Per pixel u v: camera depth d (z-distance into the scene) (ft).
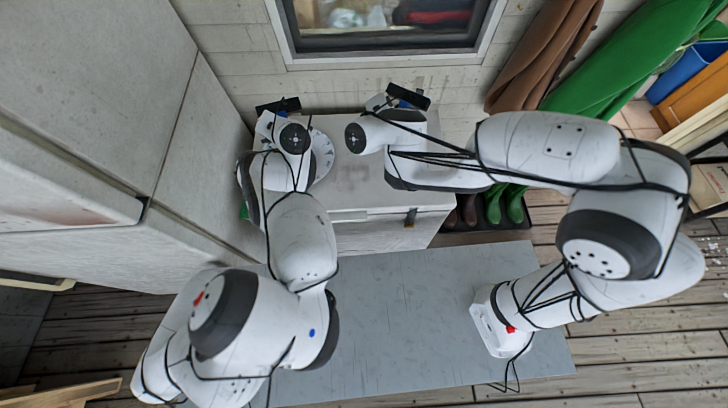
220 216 3.415
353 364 2.822
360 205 3.474
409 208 3.480
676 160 1.194
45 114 1.596
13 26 1.476
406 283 3.165
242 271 1.219
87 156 1.821
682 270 1.190
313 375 2.780
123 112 2.109
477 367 2.820
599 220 1.092
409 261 3.272
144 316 5.477
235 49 3.347
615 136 1.125
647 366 5.179
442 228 6.284
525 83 3.381
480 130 1.430
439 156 1.591
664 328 5.454
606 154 1.105
